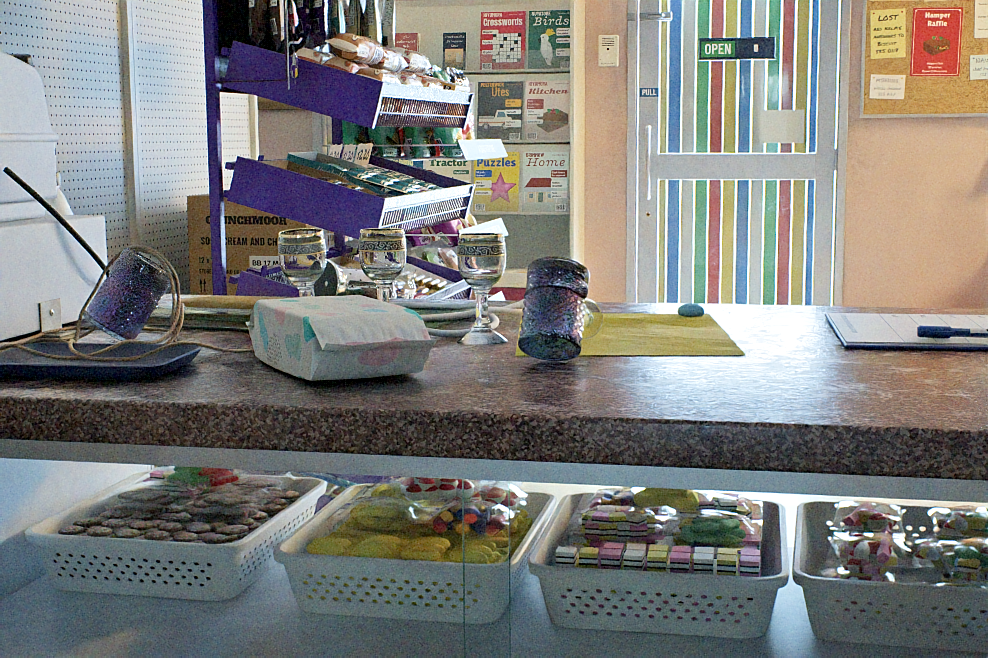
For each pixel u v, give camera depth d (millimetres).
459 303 1658
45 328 1411
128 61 4113
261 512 1562
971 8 5990
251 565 1473
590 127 6415
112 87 4058
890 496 969
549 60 6322
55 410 1073
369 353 1101
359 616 1393
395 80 3087
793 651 1290
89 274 1502
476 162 6313
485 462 1027
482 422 1002
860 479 971
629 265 6452
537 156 6260
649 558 1333
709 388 1093
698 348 1291
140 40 4226
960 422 958
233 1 3159
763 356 1248
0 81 1383
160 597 1455
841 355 1250
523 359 1241
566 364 1212
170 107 4442
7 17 3505
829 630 1307
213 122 3044
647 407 1019
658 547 1362
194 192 4637
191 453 1076
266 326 1201
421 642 1320
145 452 1084
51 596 1460
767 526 1553
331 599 1387
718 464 971
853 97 6155
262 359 1219
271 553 1530
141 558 1436
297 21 2918
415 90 3242
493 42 6377
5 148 1394
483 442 1004
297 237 1343
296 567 1383
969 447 933
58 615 1402
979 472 934
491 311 1500
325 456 1053
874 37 6088
